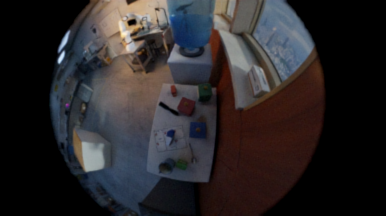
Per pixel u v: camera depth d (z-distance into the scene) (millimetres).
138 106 1433
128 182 780
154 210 167
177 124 501
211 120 502
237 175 167
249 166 138
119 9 703
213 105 540
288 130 64
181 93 585
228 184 183
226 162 277
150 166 388
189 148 439
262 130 142
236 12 307
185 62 526
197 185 669
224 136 381
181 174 370
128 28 1397
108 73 1962
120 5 598
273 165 65
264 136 129
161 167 342
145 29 1388
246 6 218
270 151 93
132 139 1182
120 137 1183
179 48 556
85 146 447
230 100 378
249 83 287
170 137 439
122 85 1672
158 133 478
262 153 115
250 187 84
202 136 372
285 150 54
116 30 1307
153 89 1566
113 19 904
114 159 970
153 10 1059
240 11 282
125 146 1118
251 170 122
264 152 110
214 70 808
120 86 1666
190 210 231
